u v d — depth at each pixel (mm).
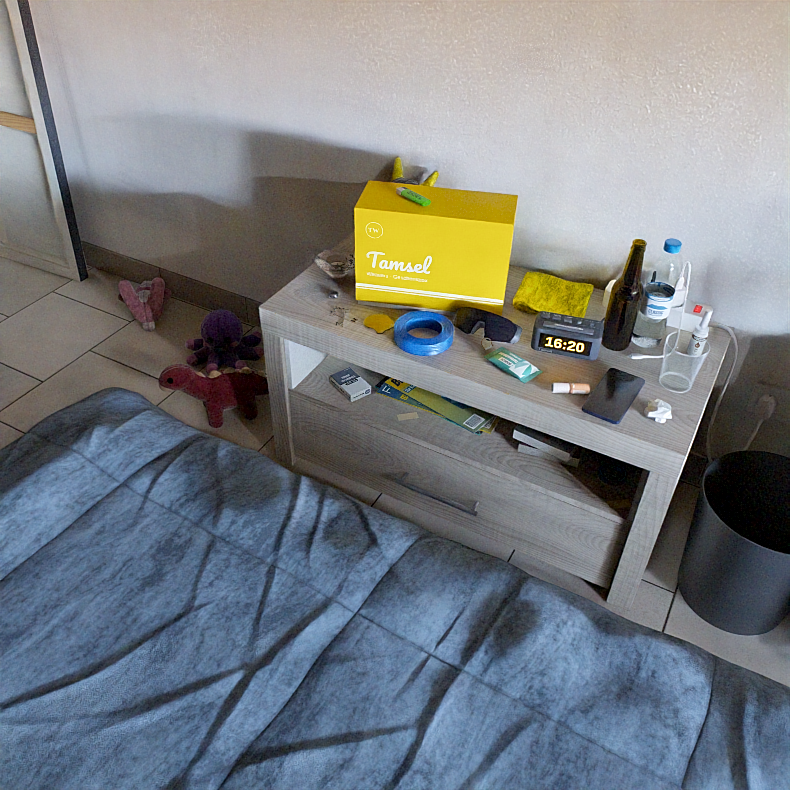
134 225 2396
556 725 821
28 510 1031
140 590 942
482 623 916
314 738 805
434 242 1502
